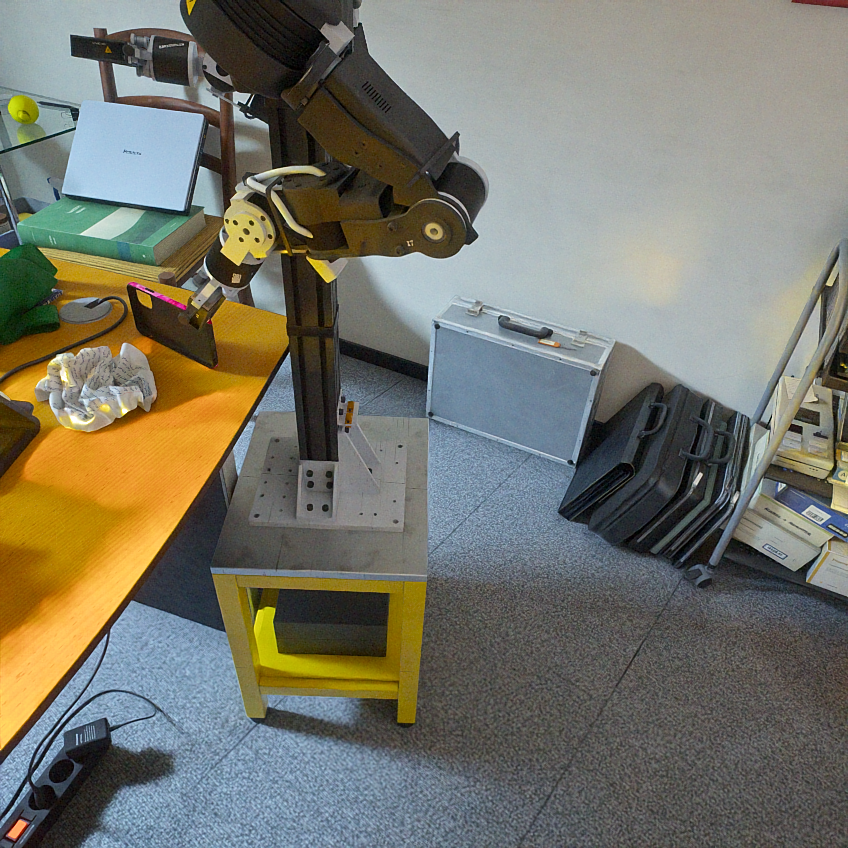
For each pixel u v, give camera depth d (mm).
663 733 1310
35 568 643
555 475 1848
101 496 717
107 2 1880
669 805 1209
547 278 1766
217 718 1290
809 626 1514
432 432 1961
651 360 1769
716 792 1230
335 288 911
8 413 759
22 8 2023
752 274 1535
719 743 1300
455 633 1456
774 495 1418
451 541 1652
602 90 1456
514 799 1204
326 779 1215
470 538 1662
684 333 1687
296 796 1190
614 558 1636
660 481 1472
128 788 1187
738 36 1298
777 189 1416
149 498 719
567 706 1342
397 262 1947
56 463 752
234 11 516
